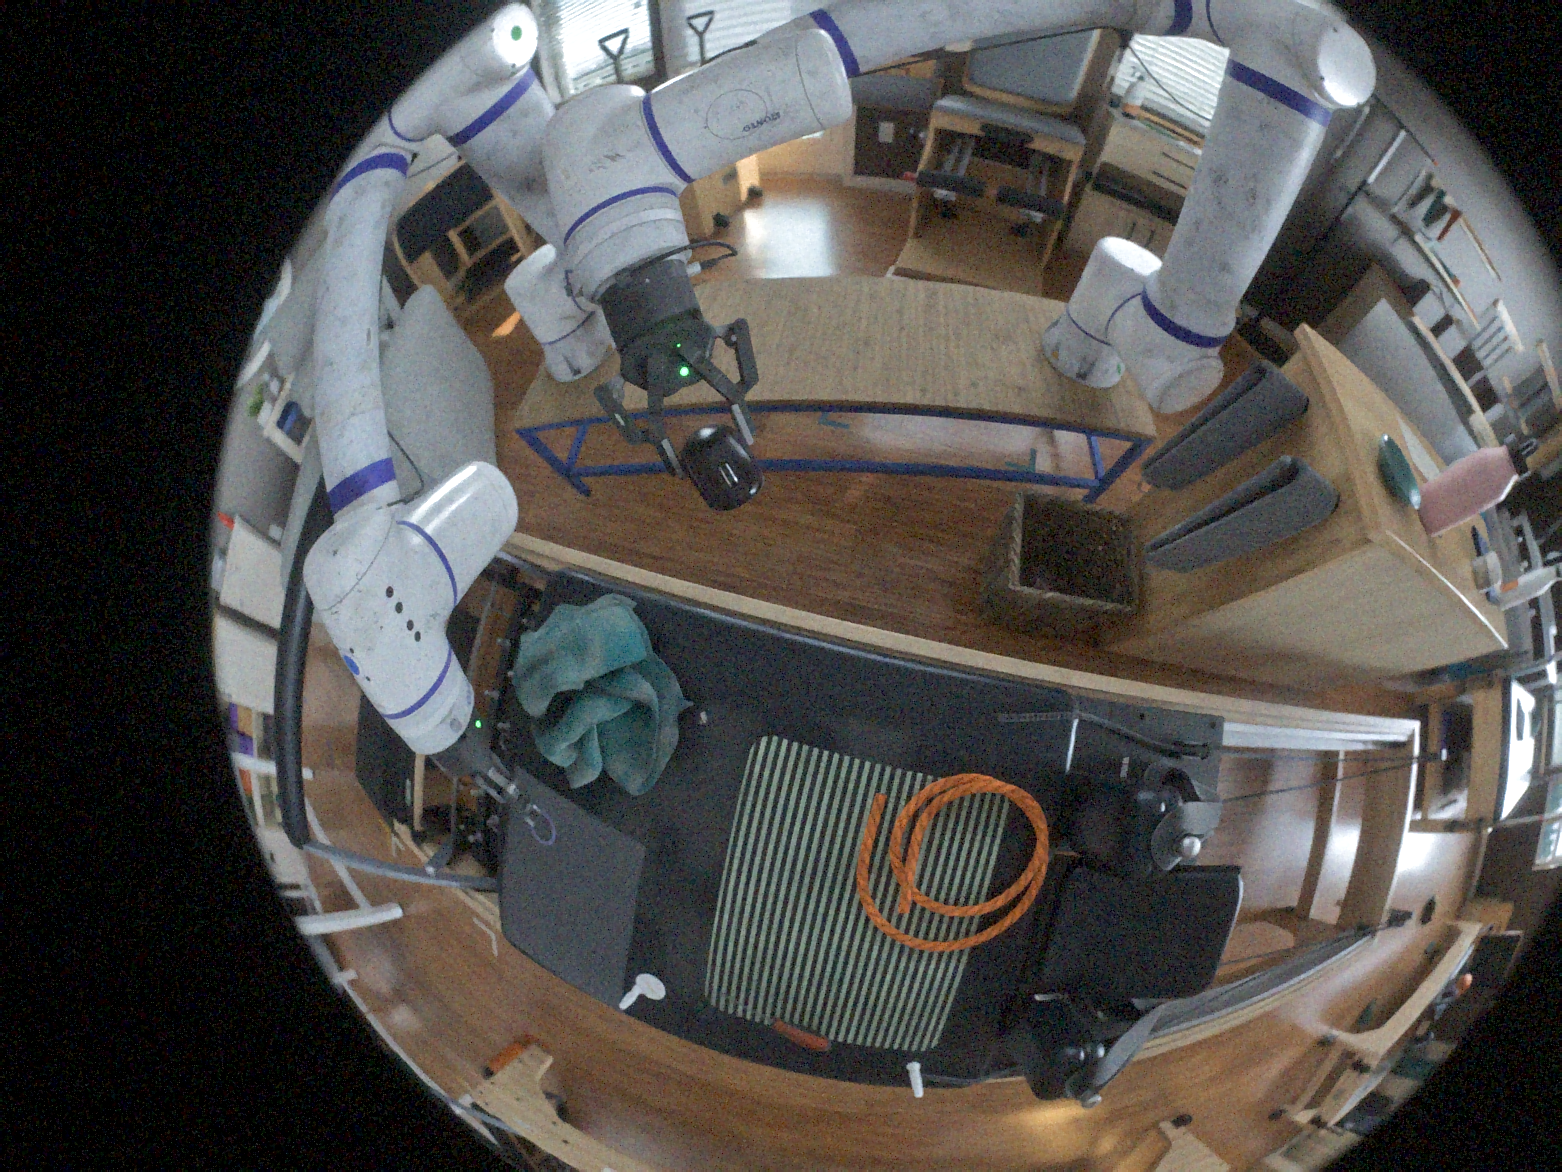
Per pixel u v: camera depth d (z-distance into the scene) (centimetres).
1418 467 33.7
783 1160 40.4
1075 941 37.0
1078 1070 22.8
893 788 42.2
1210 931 32.2
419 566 17.4
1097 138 109.2
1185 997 29.2
